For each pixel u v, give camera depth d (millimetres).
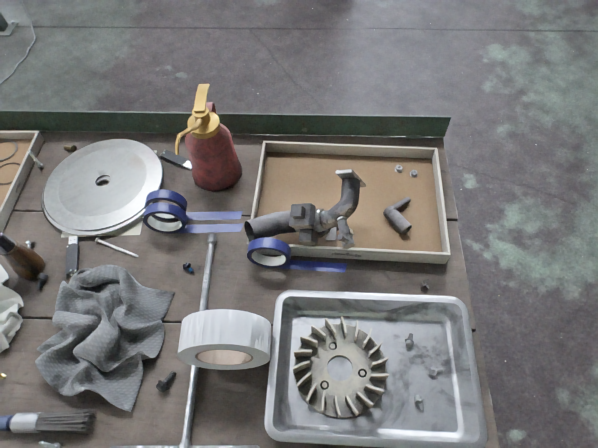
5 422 537
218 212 726
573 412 1062
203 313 518
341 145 765
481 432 511
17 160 788
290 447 538
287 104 1651
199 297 646
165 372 588
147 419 557
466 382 553
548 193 1412
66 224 704
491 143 1531
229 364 570
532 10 1950
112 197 730
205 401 568
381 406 558
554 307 1205
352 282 655
